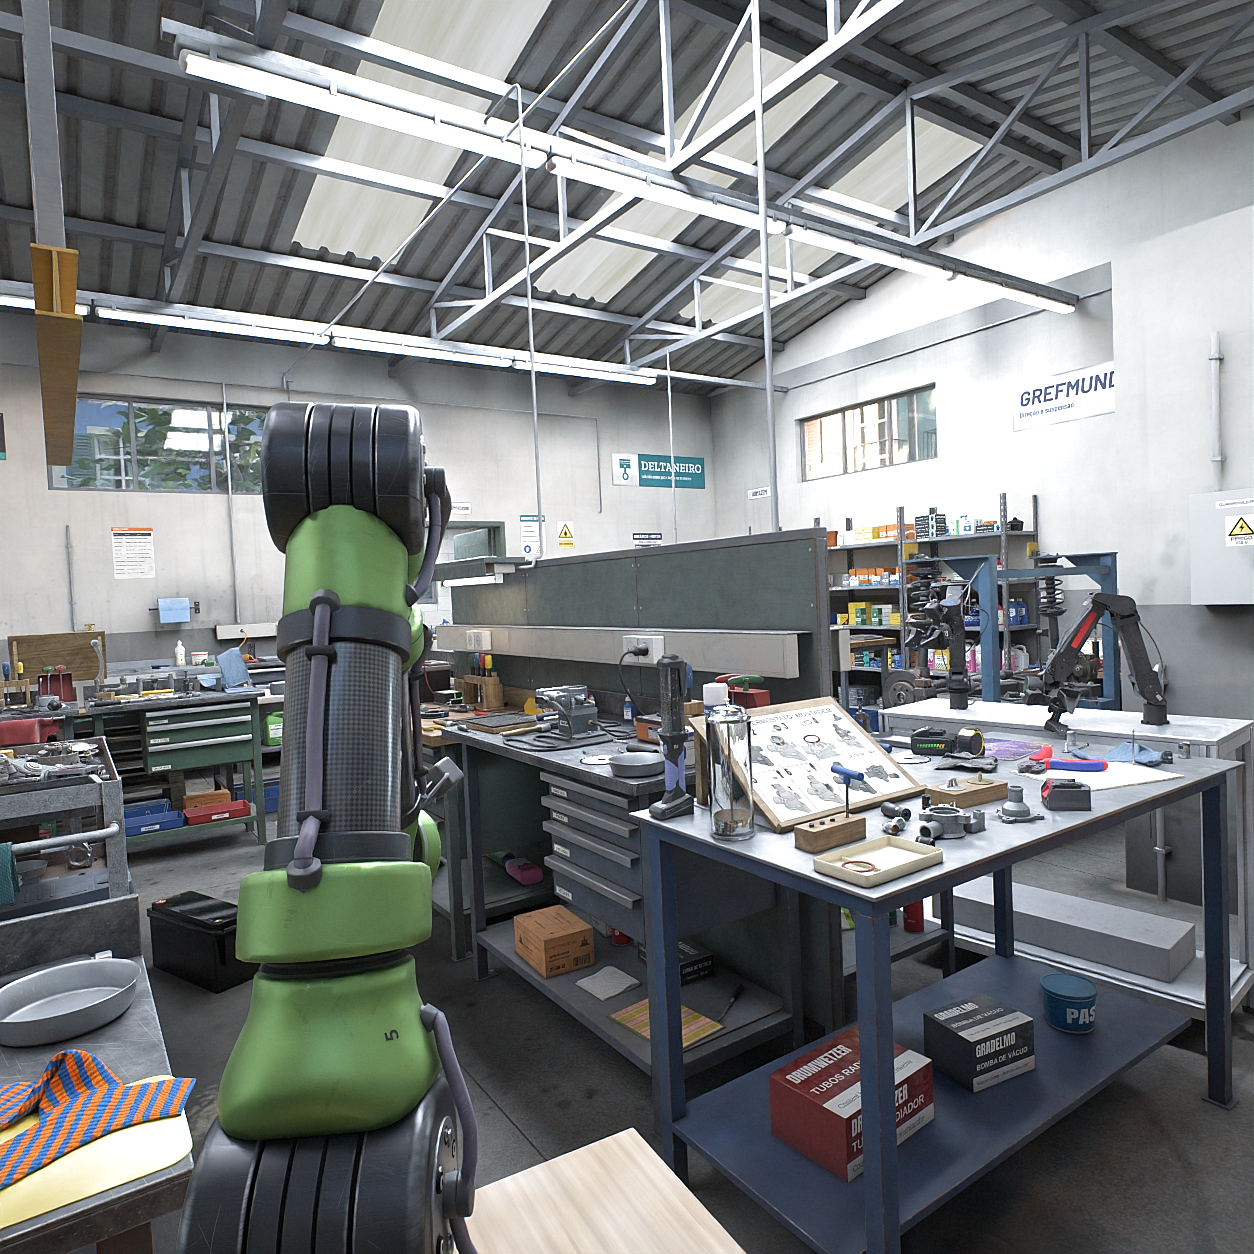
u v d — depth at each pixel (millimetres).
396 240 6421
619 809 2135
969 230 7375
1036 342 6938
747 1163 1707
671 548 2783
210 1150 305
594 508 9432
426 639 520
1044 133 6108
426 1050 331
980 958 2968
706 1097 1934
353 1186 298
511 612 3795
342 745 350
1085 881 3657
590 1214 609
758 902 2287
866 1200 1390
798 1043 2317
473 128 3732
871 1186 1379
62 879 2488
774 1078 1776
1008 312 7123
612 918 2194
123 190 5457
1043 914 2708
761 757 1836
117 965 1011
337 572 372
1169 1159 1919
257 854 4618
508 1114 2197
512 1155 2035
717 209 4534
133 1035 900
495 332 8156
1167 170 6066
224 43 3183
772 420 2497
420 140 5417
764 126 5832
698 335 7353
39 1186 665
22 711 4237
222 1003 2888
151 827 4502
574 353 8871
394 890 332
